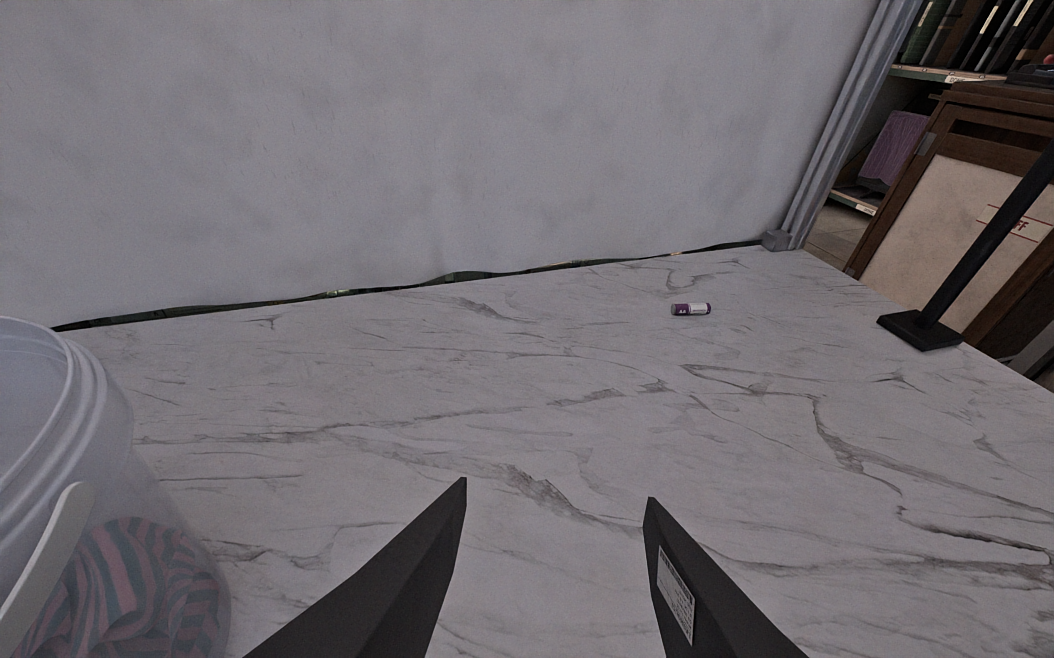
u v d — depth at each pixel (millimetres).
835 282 599
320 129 446
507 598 273
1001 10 1988
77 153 412
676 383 433
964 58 2170
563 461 357
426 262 571
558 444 371
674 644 83
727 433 383
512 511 321
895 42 508
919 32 2252
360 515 317
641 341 487
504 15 423
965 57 2113
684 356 467
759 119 574
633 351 473
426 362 454
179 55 379
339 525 310
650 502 101
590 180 569
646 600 274
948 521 319
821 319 527
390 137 463
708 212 639
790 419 397
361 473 345
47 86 378
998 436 384
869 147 2779
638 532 309
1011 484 345
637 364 455
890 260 1549
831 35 528
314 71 414
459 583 280
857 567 292
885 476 349
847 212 2827
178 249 485
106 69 375
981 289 1310
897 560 296
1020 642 258
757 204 662
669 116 526
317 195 487
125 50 370
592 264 1218
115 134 407
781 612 269
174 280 509
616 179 572
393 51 420
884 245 1561
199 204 458
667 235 641
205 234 478
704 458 361
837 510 325
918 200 1437
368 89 431
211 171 441
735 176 618
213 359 453
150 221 462
